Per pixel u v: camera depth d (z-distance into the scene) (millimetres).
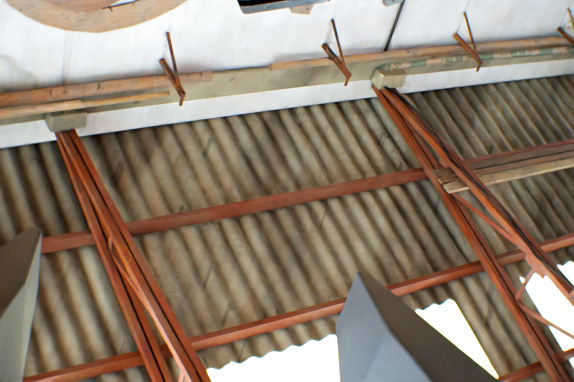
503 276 7754
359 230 7871
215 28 7348
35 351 6136
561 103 10033
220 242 7240
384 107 8705
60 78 6904
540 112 9826
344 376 110
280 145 8168
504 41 9207
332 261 7499
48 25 6485
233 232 7352
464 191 8568
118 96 7266
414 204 8291
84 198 6801
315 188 7768
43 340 6204
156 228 7047
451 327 7538
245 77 7834
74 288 6547
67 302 6468
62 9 6451
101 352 6291
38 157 7185
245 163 7886
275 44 7807
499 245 8270
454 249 8048
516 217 8651
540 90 10047
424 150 8413
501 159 8336
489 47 9065
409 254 7891
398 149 8675
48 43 6620
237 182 7744
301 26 7810
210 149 7838
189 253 7126
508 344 7574
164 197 7385
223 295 6936
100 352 6292
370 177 8073
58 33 6604
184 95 7049
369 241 7820
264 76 7940
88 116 7316
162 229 7091
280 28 7705
